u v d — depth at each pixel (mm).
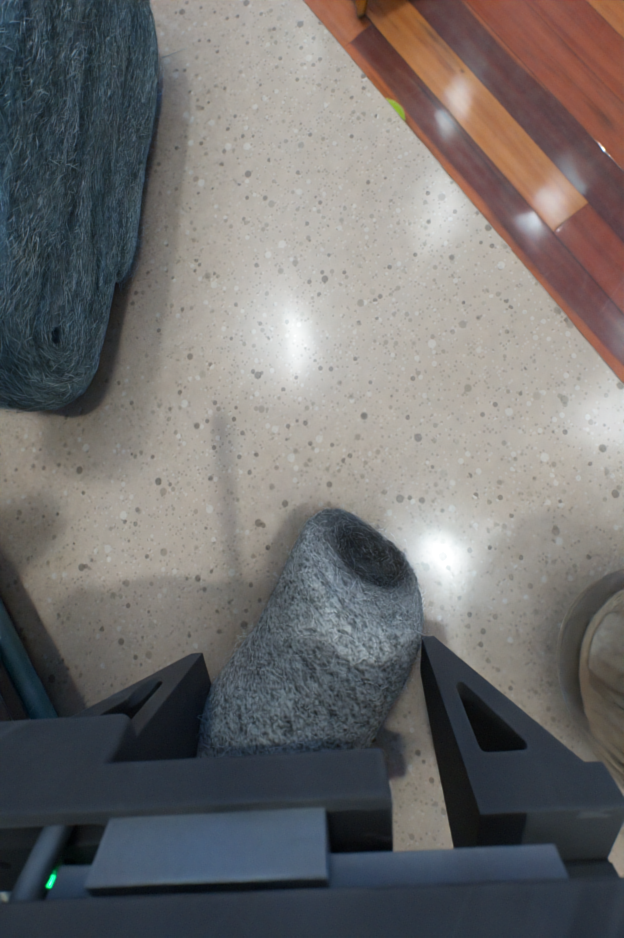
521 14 1137
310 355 167
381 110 175
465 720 94
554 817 77
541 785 80
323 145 176
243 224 177
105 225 151
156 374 174
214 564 162
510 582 149
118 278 165
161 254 180
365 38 1184
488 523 152
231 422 168
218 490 165
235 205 178
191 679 112
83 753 71
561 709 143
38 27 111
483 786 81
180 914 51
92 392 176
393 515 156
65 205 128
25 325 117
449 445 157
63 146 125
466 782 84
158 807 62
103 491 171
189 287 176
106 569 167
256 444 166
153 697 96
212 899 52
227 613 160
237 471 165
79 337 141
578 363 155
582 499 149
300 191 175
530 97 1108
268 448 165
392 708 149
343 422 162
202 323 174
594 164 1069
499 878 56
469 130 1118
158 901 52
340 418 163
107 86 143
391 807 62
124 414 173
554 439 153
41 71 113
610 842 80
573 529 149
